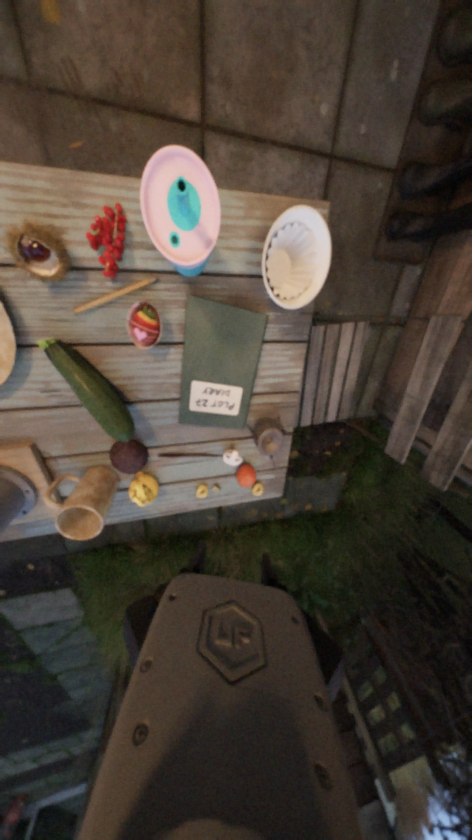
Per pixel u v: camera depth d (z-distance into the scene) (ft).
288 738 0.224
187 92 2.274
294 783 0.196
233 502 1.737
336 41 2.334
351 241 3.205
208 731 0.220
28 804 12.150
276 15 2.177
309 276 0.965
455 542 8.351
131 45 2.078
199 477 1.553
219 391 1.233
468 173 2.630
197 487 1.567
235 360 1.174
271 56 2.286
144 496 1.331
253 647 0.316
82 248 0.899
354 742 5.548
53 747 9.311
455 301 3.127
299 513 5.784
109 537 4.751
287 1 2.154
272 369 1.309
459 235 3.063
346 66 2.435
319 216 0.807
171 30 2.088
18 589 4.872
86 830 0.172
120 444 1.262
